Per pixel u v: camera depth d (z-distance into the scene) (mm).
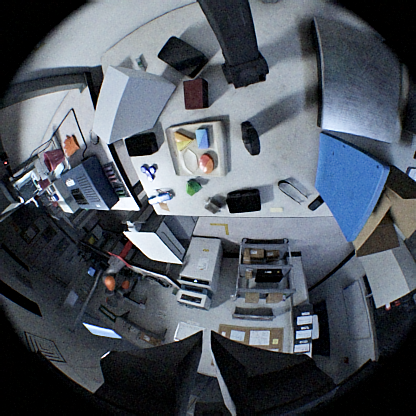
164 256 1072
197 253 1942
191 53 191
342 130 214
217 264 1904
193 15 127
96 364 562
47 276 2087
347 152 179
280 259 2011
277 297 1281
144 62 226
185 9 111
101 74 309
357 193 167
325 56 118
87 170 430
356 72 105
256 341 1154
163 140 392
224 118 319
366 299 1032
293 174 376
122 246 2944
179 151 400
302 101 238
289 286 1659
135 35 159
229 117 315
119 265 1472
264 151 355
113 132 211
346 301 1520
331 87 162
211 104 300
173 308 1714
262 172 399
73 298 1712
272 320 1350
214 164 397
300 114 261
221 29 74
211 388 938
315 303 2825
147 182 524
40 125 304
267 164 378
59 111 322
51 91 147
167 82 243
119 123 208
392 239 204
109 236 2891
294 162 351
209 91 277
